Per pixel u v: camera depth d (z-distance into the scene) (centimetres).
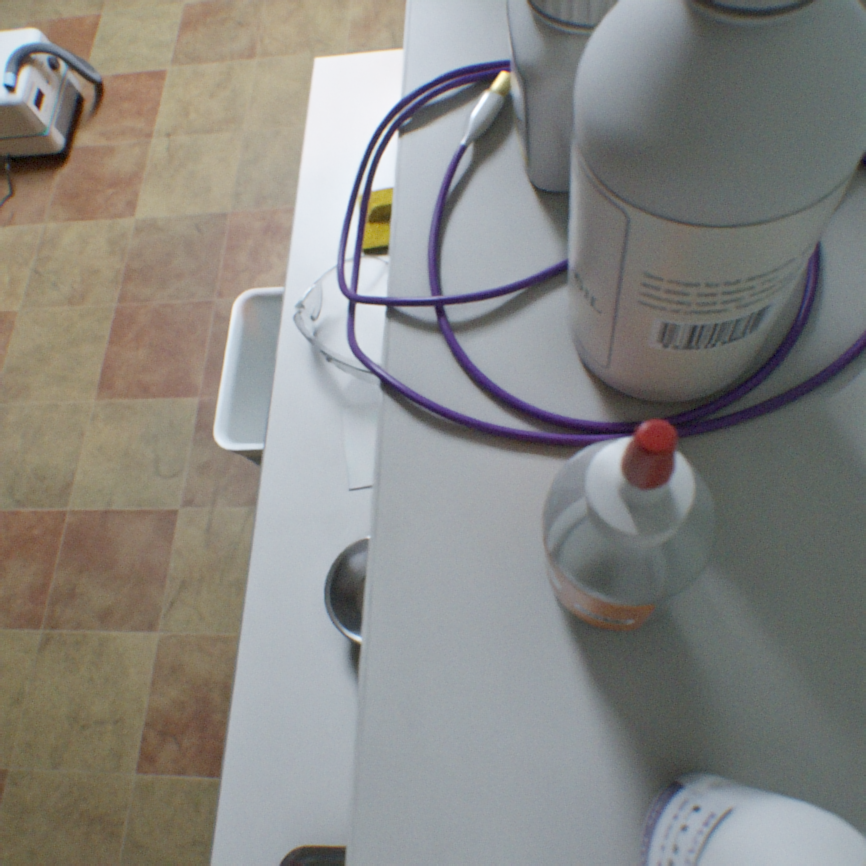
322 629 79.9
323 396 90.5
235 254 214.7
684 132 17.1
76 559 186.1
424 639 26.9
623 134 17.9
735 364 26.4
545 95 28.1
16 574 187.1
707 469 27.7
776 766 23.8
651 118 17.4
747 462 27.6
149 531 186.0
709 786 19.3
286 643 79.9
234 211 220.8
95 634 178.0
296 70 239.0
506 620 26.7
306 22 246.7
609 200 19.7
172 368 203.2
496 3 38.4
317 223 100.6
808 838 13.4
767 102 16.4
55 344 212.3
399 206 34.4
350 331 33.9
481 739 25.4
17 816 164.9
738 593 25.9
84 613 180.4
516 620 26.7
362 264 97.0
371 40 239.0
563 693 25.5
